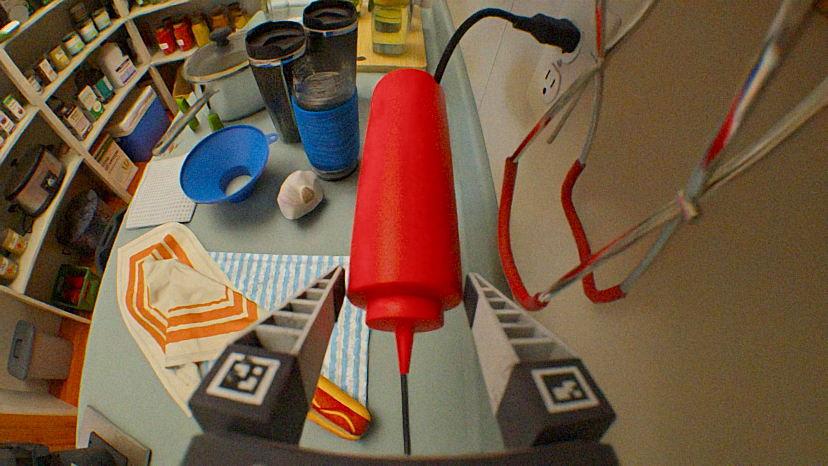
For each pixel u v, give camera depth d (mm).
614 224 145
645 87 112
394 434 284
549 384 65
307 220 390
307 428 275
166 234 350
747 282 66
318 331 92
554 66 187
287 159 433
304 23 340
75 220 877
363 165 160
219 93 399
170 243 333
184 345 275
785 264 51
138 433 226
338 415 257
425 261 120
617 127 138
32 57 524
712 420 69
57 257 878
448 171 156
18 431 330
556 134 203
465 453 280
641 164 123
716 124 76
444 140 166
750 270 65
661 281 110
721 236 78
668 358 99
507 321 103
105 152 1048
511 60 277
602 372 144
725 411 64
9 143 433
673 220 67
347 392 296
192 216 371
